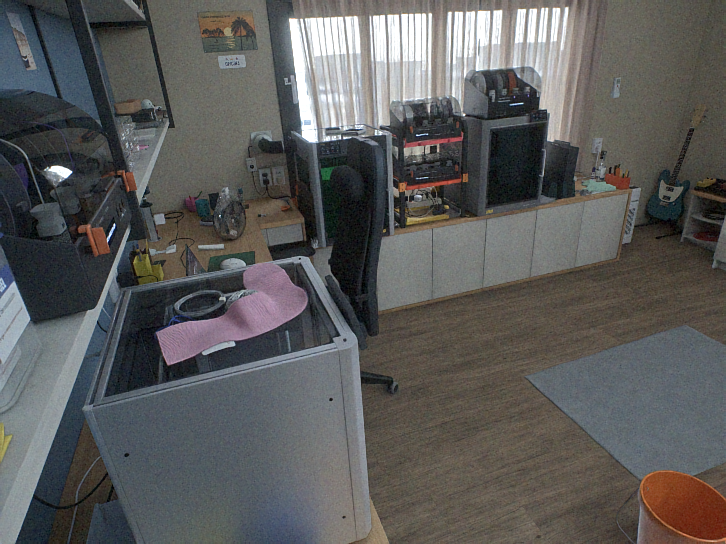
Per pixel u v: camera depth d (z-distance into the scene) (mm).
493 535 1716
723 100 3778
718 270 3499
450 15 3011
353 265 2060
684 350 2638
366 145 1925
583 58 3477
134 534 719
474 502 1844
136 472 674
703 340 2713
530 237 3363
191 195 3032
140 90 2712
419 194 3334
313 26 2789
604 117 3840
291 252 2382
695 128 4034
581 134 3748
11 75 1241
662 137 4124
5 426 376
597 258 3665
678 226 4335
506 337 2863
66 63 1808
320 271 2923
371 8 2841
